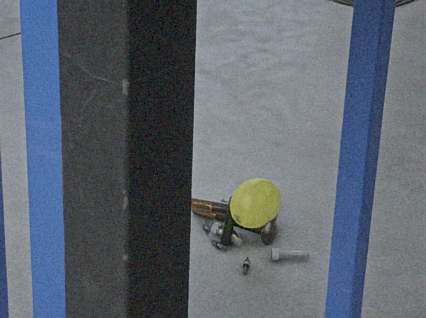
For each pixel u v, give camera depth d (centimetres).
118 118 39.4
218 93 237.4
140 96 39.3
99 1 38.1
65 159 42.2
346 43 267.2
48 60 53.1
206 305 165.8
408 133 222.6
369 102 89.1
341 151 92.2
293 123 225.0
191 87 41.2
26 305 164.3
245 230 185.9
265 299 167.8
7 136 214.9
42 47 53.0
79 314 44.8
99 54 39.0
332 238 95.9
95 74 39.5
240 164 207.7
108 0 37.8
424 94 240.7
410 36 273.0
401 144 217.9
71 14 39.3
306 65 253.6
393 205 195.6
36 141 55.5
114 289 42.7
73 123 41.2
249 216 177.7
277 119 226.5
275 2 292.8
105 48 38.7
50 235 57.5
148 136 40.3
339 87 242.7
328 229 187.2
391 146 217.0
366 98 89.1
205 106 231.0
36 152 55.8
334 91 240.6
